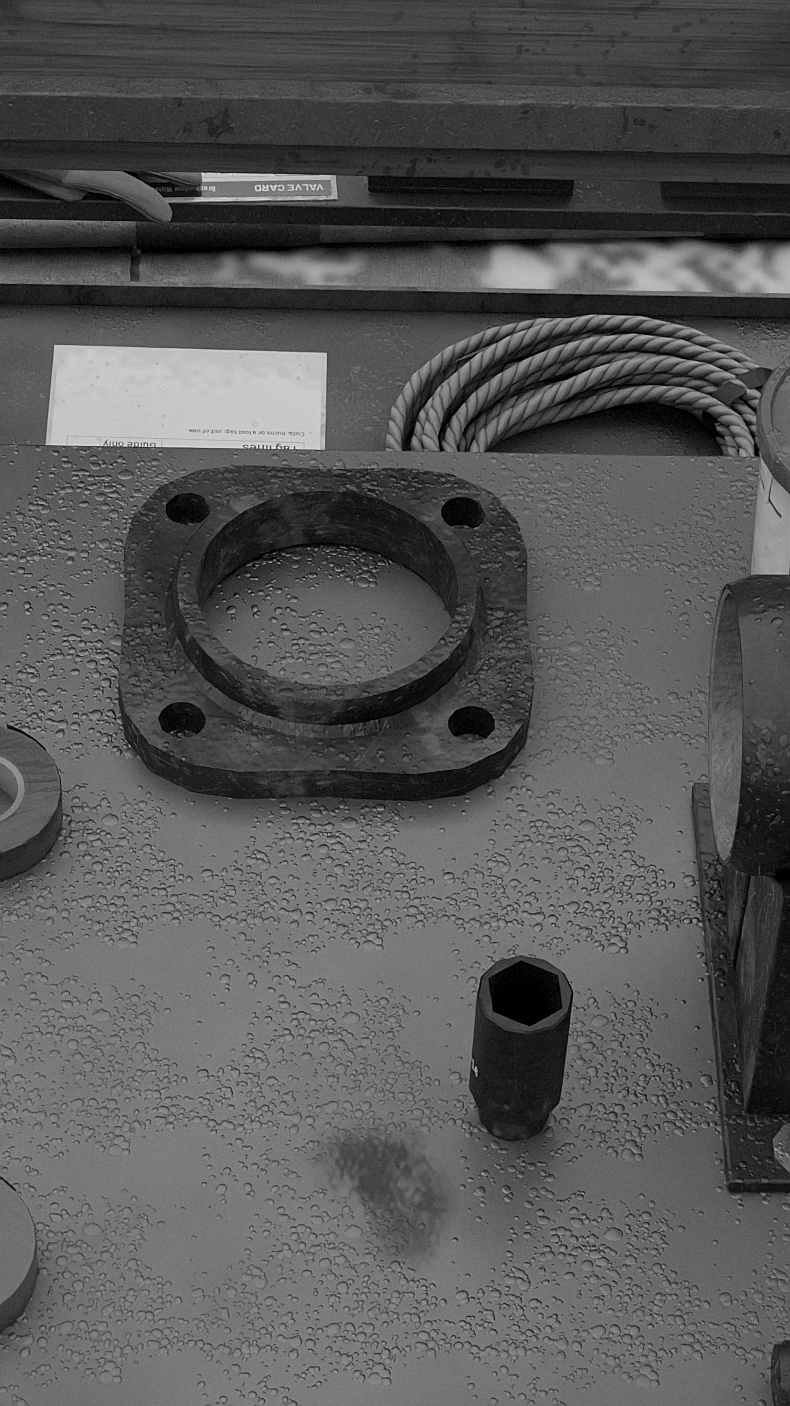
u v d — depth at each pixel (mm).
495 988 1564
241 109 2409
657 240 3296
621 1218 1580
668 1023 1649
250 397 3030
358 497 1806
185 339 3075
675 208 2532
